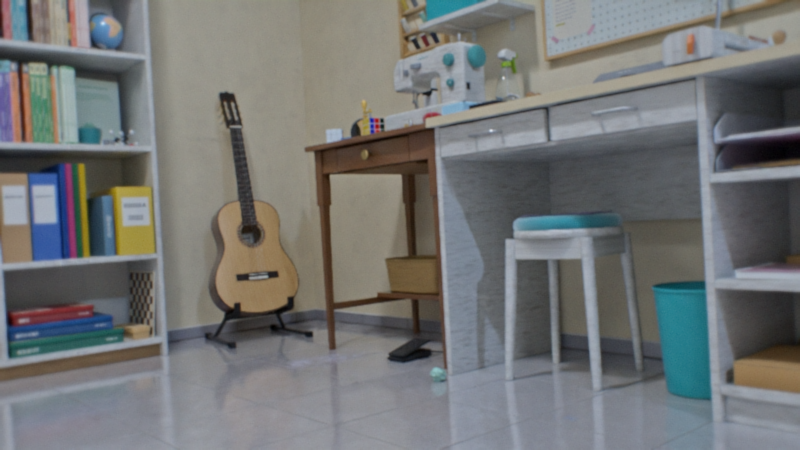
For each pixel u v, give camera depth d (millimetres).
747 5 1932
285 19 3524
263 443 1555
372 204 3217
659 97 1588
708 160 1514
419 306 3015
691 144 2046
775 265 1591
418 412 1735
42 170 2772
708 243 1521
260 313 3006
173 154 3134
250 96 3387
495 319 2248
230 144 3312
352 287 3358
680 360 1731
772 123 1698
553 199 2432
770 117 1721
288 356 2586
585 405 1715
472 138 2013
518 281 2324
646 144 1966
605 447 1404
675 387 1755
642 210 2186
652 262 2207
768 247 1693
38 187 2489
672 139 1861
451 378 2085
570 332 2447
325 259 2668
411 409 1766
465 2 2502
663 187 2131
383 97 3125
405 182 2936
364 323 3290
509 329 2013
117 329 2659
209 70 3255
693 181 2061
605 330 2343
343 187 3373
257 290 3003
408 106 3007
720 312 1529
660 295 1763
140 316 2855
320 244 3537
